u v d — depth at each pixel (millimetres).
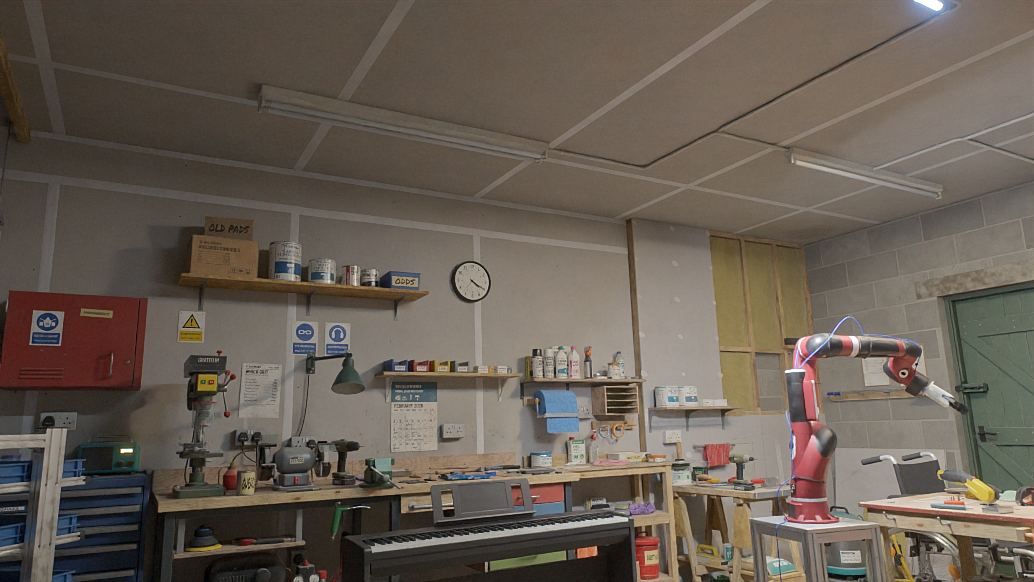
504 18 2668
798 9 2664
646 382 5058
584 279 5056
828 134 3849
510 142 3734
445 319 4447
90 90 3129
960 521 2616
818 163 4157
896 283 5485
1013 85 3334
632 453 4753
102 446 3297
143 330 3357
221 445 3667
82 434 3374
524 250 4846
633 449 4984
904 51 2994
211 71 2996
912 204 5173
